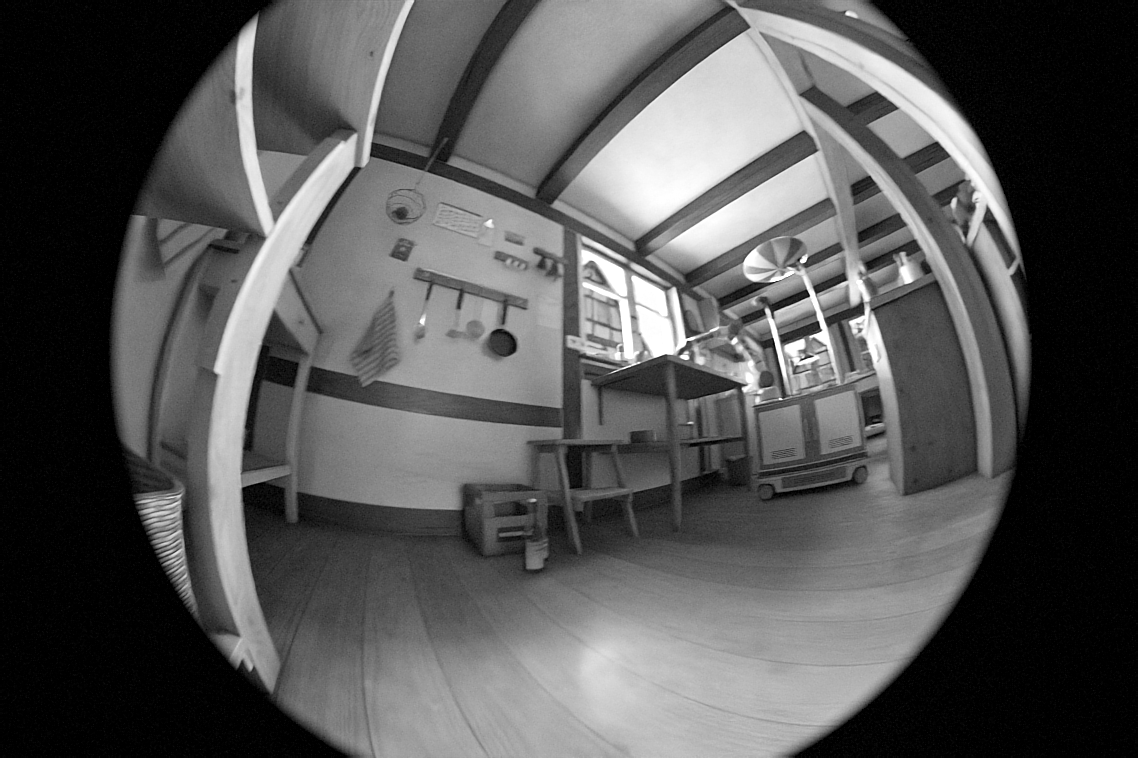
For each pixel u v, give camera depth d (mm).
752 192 1863
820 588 295
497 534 866
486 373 1367
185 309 212
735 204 2035
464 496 1082
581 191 2073
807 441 1174
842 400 1074
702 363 2530
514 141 1595
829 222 1914
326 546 523
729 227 2325
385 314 1121
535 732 109
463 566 695
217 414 123
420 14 557
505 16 657
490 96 1230
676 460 1182
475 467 1184
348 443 875
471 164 1711
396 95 1051
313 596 259
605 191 2068
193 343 290
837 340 3413
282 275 251
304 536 512
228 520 102
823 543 496
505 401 1382
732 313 3957
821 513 744
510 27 728
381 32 141
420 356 1187
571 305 1857
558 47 938
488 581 613
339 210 1054
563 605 505
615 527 1254
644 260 2660
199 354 106
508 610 464
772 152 1399
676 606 446
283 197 197
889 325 662
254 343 205
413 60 850
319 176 252
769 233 2229
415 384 1137
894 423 640
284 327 592
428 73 972
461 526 1043
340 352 954
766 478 1292
